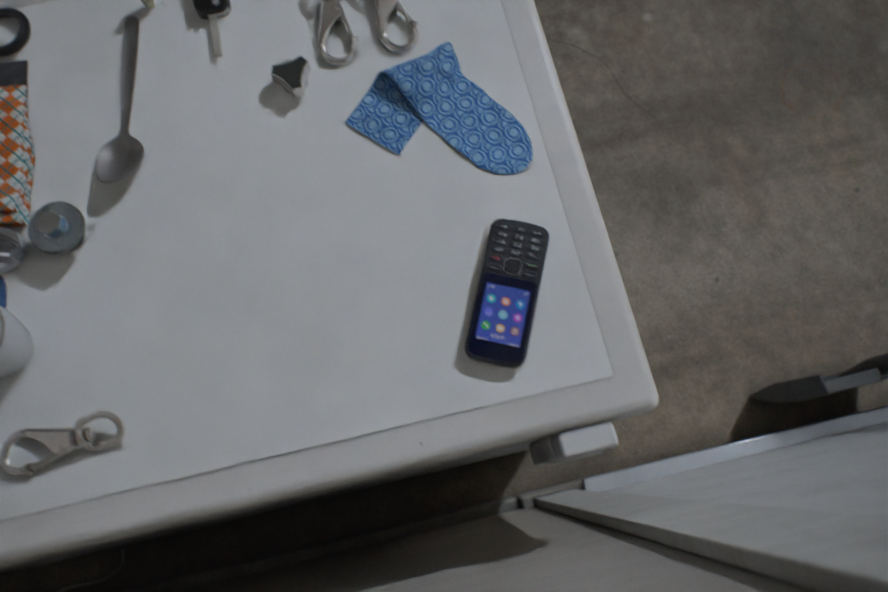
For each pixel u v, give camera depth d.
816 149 1.570
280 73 0.646
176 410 0.590
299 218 0.631
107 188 0.643
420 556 0.854
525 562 0.596
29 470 0.573
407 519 1.395
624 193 1.556
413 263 0.617
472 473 1.414
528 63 0.665
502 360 0.580
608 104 1.611
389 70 0.647
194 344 0.604
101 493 0.575
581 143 1.589
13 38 0.686
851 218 1.527
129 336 0.607
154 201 0.639
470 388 0.588
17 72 0.671
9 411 0.594
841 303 1.480
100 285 0.620
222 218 0.633
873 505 0.474
